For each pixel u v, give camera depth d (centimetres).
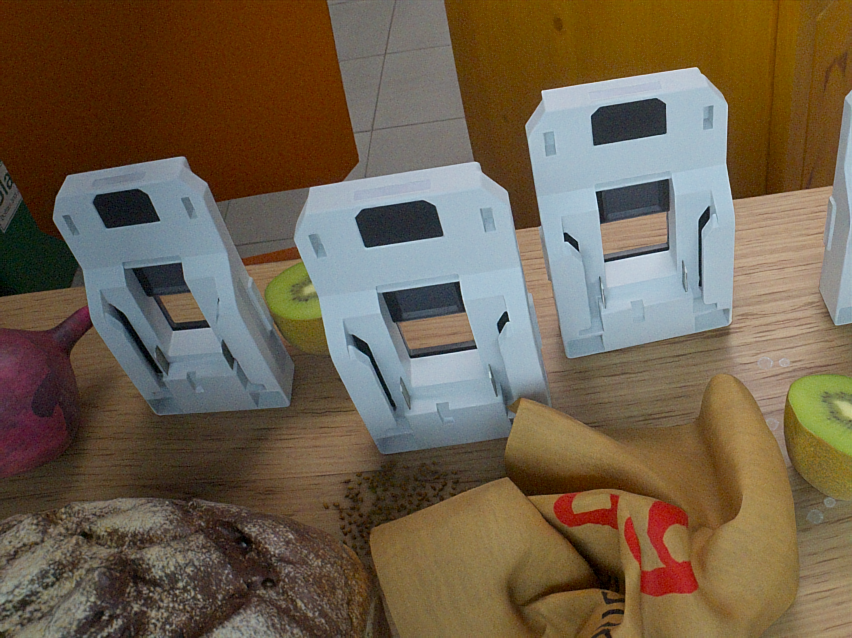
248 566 20.3
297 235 26.9
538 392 33.5
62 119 63.5
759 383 38.1
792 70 92.2
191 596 18.6
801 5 87.6
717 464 32.6
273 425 33.8
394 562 24.1
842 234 37.7
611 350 39.0
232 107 71.1
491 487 27.2
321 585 21.1
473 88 118.7
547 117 31.6
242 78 70.1
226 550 20.6
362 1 209.4
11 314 36.1
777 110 96.2
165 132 69.4
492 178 129.4
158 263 29.5
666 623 25.3
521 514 26.7
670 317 38.8
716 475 33.0
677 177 35.4
